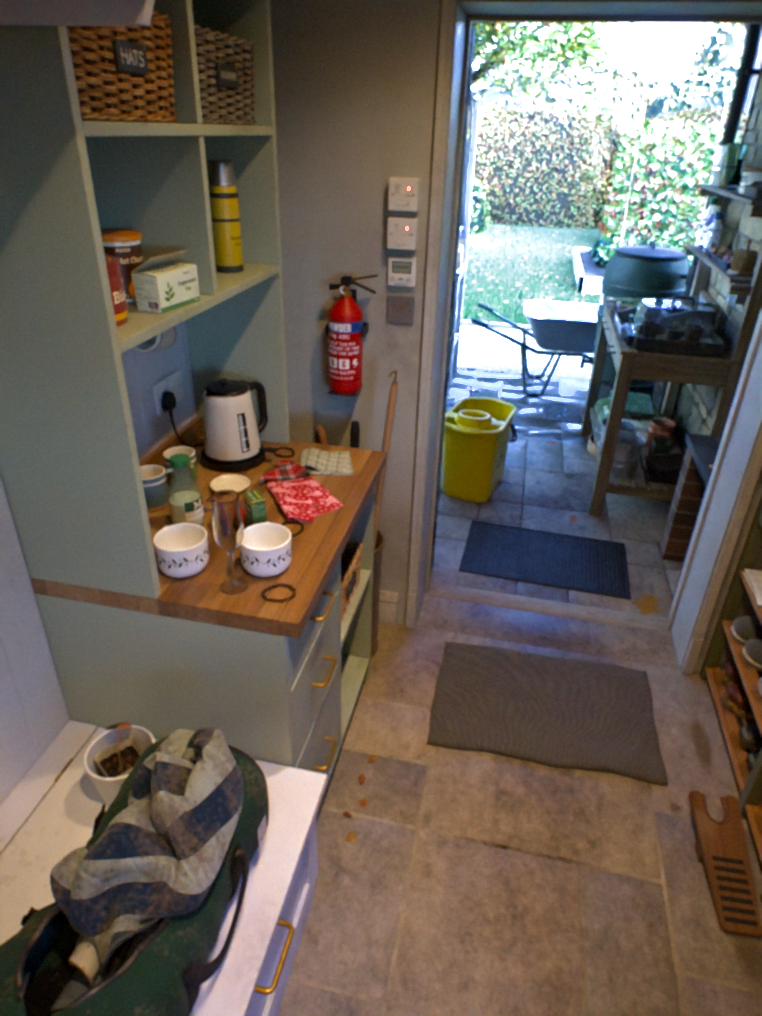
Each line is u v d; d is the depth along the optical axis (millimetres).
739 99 3469
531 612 2764
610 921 1686
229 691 1421
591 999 1532
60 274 1045
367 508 2052
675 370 3061
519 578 2961
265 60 1535
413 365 2158
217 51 1358
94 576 1345
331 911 1687
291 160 1944
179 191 1332
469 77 2072
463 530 3316
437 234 1940
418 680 2404
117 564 1316
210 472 1831
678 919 1695
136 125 1073
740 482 2111
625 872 1800
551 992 1542
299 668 1450
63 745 1523
